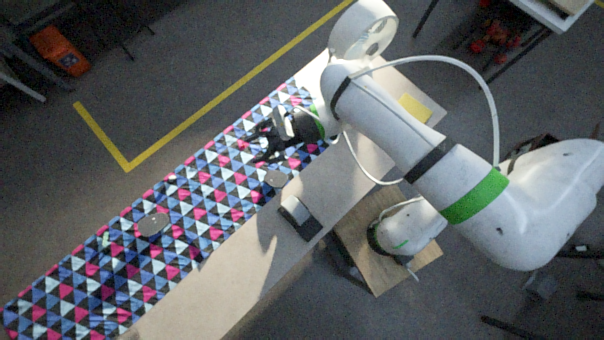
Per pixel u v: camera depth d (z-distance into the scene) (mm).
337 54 956
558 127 1914
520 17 2198
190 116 1891
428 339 1516
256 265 937
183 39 2079
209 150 1055
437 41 2114
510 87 2003
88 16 2128
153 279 917
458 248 1662
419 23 1999
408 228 790
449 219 470
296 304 1556
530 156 519
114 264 929
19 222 1663
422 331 1527
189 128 1864
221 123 1879
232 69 2008
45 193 1718
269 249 953
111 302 895
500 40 2086
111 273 920
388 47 2090
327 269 1614
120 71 1987
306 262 1624
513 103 1964
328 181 1028
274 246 956
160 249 946
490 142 1872
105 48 2043
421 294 1583
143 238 956
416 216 804
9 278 1571
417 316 1549
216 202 997
